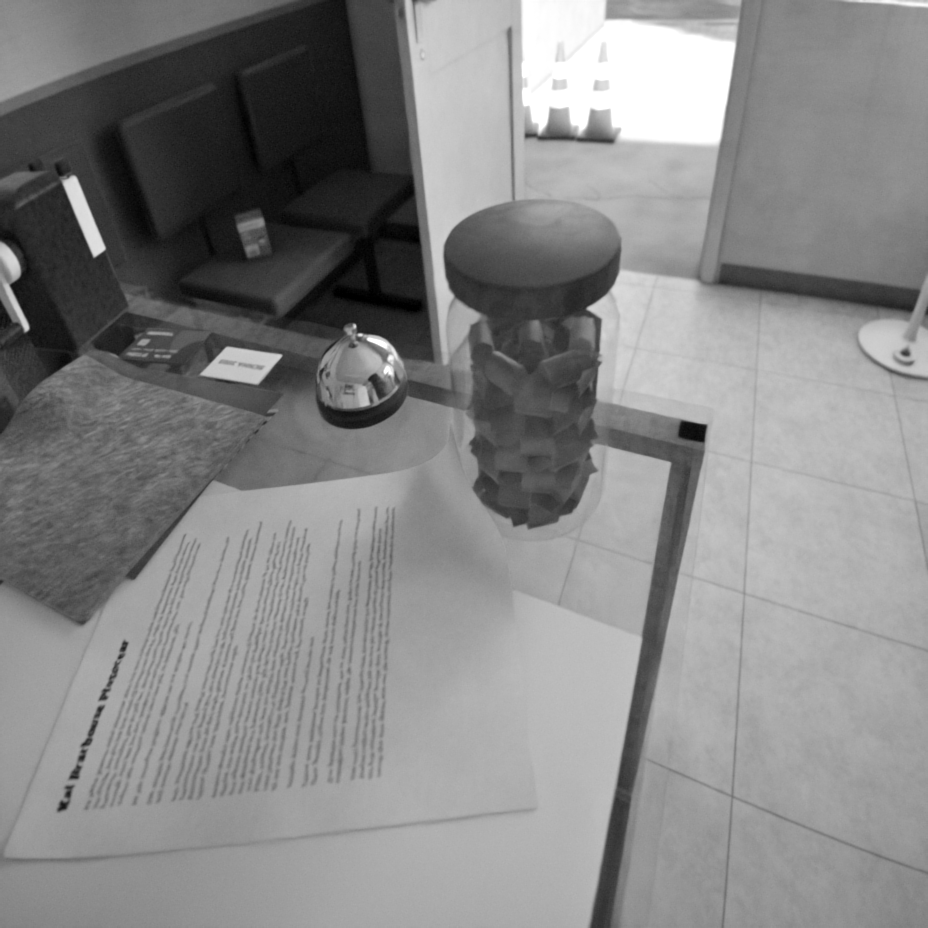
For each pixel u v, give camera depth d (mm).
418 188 1850
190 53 1880
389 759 292
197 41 1896
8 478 462
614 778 277
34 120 1481
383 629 344
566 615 341
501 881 252
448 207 2037
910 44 1820
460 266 300
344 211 2134
